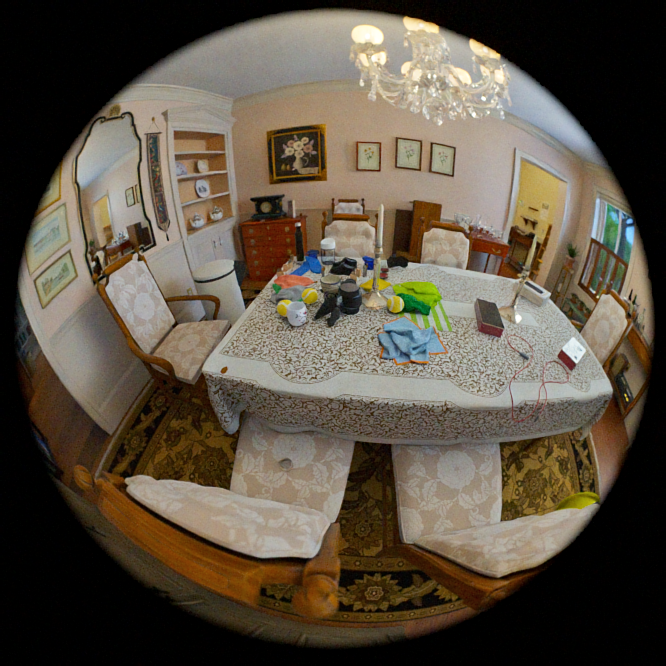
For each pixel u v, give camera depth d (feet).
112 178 2.514
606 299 2.231
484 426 1.886
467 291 3.414
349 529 2.582
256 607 1.227
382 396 1.846
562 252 6.545
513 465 2.997
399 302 2.726
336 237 4.472
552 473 2.488
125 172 2.823
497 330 2.397
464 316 2.813
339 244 4.461
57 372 1.914
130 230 3.708
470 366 2.081
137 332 3.079
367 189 7.453
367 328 2.619
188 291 6.478
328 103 5.432
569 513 0.439
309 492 1.900
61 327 2.071
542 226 8.540
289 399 1.994
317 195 7.881
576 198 4.676
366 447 3.785
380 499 2.976
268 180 7.670
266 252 8.597
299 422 2.267
